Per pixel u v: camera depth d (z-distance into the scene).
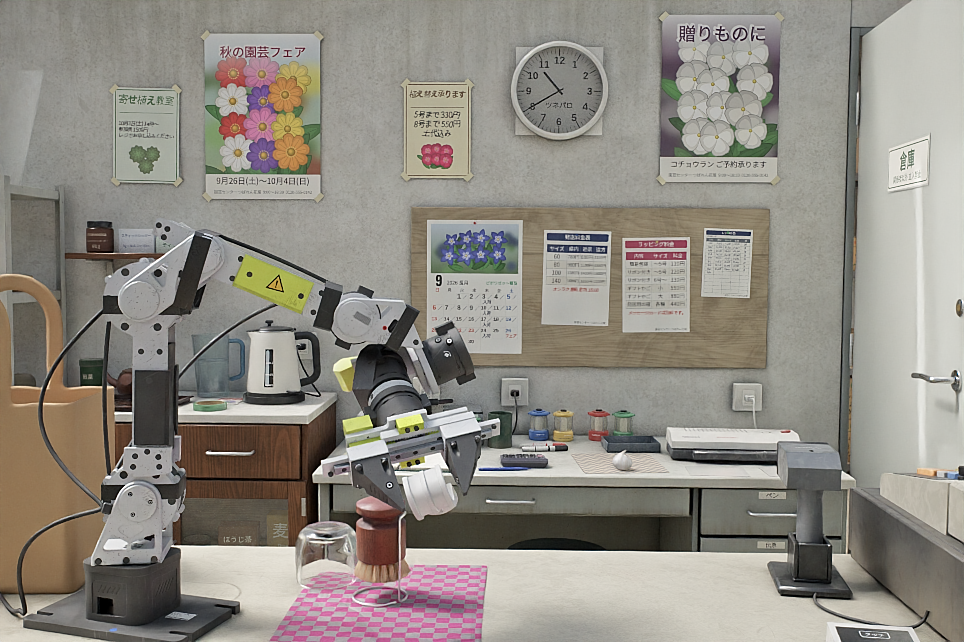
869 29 2.943
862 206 2.922
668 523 2.847
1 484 1.185
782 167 2.978
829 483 1.216
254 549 1.384
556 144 2.988
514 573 1.285
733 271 2.982
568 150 2.988
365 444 1.030
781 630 1.091
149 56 3.000
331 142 3.003
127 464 1.066
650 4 2.958
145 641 1.033
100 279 3.043
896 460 2.610
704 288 2.987
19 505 1.187
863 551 1.295
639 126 2.979
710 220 2.976
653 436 3.021
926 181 2.415
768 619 1.125
